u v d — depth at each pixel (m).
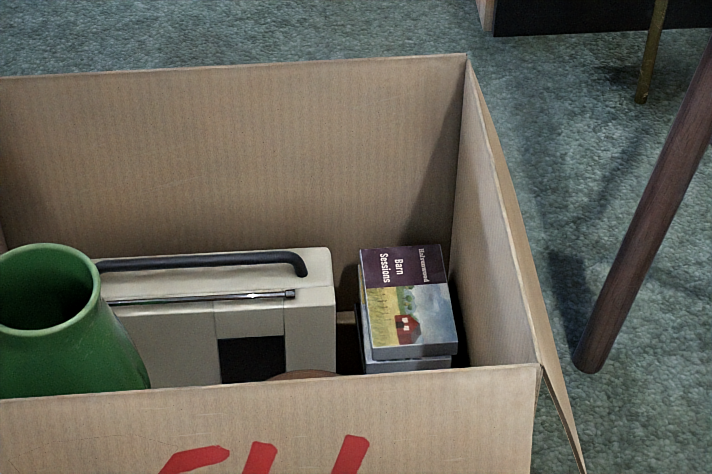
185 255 1.084
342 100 1.027
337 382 0.790
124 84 0.997
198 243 1.130
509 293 0.885
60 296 0.908
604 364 1.174
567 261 1.261
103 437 0.794
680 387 1.157
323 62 1.000
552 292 1.233
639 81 1.394
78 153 1.043
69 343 0.829
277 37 1.500
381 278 1.098
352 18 1.526
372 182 1.095
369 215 1.124
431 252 1.119
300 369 1.106
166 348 1.071
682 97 1.431
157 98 1.010
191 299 1.040
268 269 1.074
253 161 1.067
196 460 0.809
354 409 0.801
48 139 1.029
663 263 1.260
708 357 1.181
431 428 0.814
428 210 1.126
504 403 0.809
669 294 1.233
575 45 1.494
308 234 1.134
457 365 1.160
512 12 1.479
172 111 1.021
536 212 1.307
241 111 1.027
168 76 0.995
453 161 1.087
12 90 0.991
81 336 0.834
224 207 1.101
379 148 1.068
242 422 0.798
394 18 1.526
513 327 0.877
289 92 1.017
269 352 1.086
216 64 1.465
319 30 1.510
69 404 0.780
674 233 1.288
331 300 1.051
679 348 1.188
